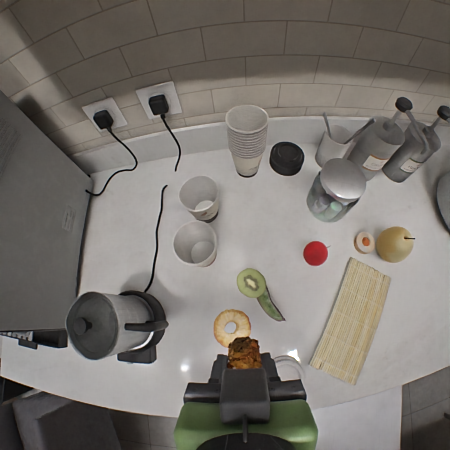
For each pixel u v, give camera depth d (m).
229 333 0.378
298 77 0.357
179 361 0.367
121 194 0.529
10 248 0.264
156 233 0.469
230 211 0.478
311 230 0.442
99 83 0.327
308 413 0.102
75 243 0.443
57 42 0.232
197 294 0.416
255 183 0.500
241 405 0.099
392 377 0.302
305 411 0.104
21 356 0.379
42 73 0.272
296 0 0.221
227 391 0.110
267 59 0.323
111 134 0.436
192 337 0.384
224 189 0.501
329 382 0.322
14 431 0.597
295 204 0.469
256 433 0.087
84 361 0.373
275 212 0.467
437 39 0.230
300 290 0.398
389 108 0.409
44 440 0.439
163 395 0.341
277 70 0.345
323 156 0.464
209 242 0.447
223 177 0.515
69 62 0.271
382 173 0.479
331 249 0.422
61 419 0.547
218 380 0.152
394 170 0.439
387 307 0.359
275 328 0.376
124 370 0.364
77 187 0.463
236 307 0.399
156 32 0.260
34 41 0.217
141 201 0.513
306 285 0.401
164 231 0.476
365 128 0.364
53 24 0.205
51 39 0.224
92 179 0.565
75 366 0.369
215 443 0.085
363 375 0.316
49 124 0.385
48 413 0.521
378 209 0.443
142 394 0.343
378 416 0.341
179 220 0.482
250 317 0.389
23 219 0.297
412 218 0.423
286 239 0.441
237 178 0.510
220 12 0.241
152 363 0.368
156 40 0.273
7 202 0.263
